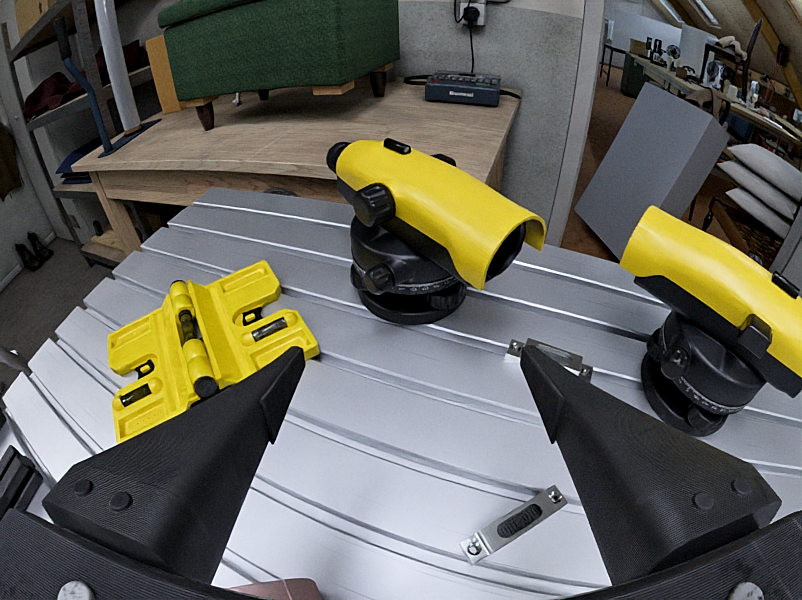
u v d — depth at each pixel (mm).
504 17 804
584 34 756
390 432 230
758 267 160
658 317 291
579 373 247
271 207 431
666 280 197
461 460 215
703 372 179
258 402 87
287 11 495
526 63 880
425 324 295
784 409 206
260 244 384
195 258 366
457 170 227
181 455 60
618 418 71
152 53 832
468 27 812
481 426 231
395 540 192
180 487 53
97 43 1177
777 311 142
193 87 641
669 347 196
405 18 893
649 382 235
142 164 676
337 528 197
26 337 1354
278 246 376
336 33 513
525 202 1196
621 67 7572
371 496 201
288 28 519
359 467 214
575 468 74
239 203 444
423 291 265
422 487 204
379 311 294
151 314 294
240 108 876
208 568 51
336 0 470
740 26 2811
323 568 169
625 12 4063
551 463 210
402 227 241
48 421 218
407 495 201
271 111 810
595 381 250
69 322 302
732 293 161
